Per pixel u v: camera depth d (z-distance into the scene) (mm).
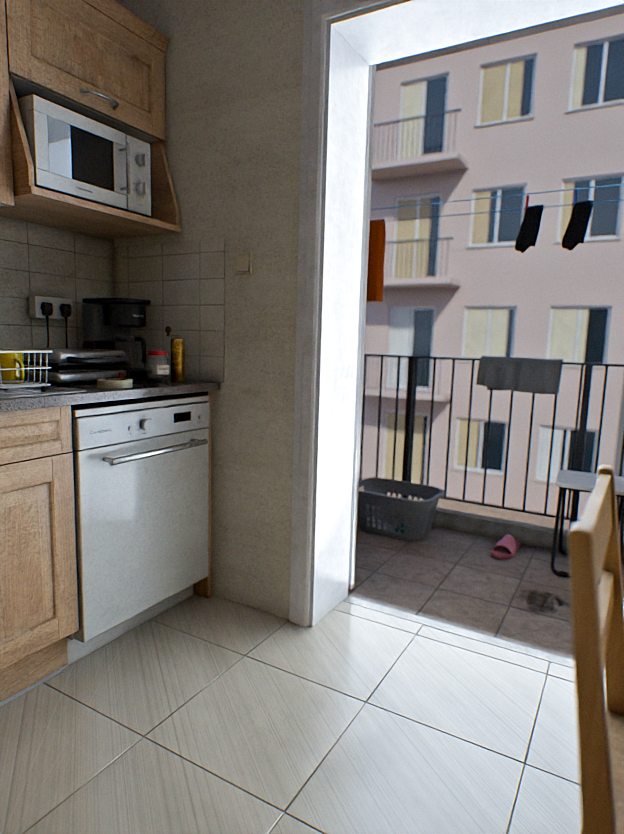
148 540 1916
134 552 1864
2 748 1416
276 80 1881
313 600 2042
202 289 2135
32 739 1451
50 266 2114
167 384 1989
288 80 1859
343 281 2006
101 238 2302
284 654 1875
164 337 2264
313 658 1856
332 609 2196
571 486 2506
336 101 1838
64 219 1955
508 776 1372
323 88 1789
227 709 1589
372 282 2886
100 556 1740
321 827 1213
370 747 1456
